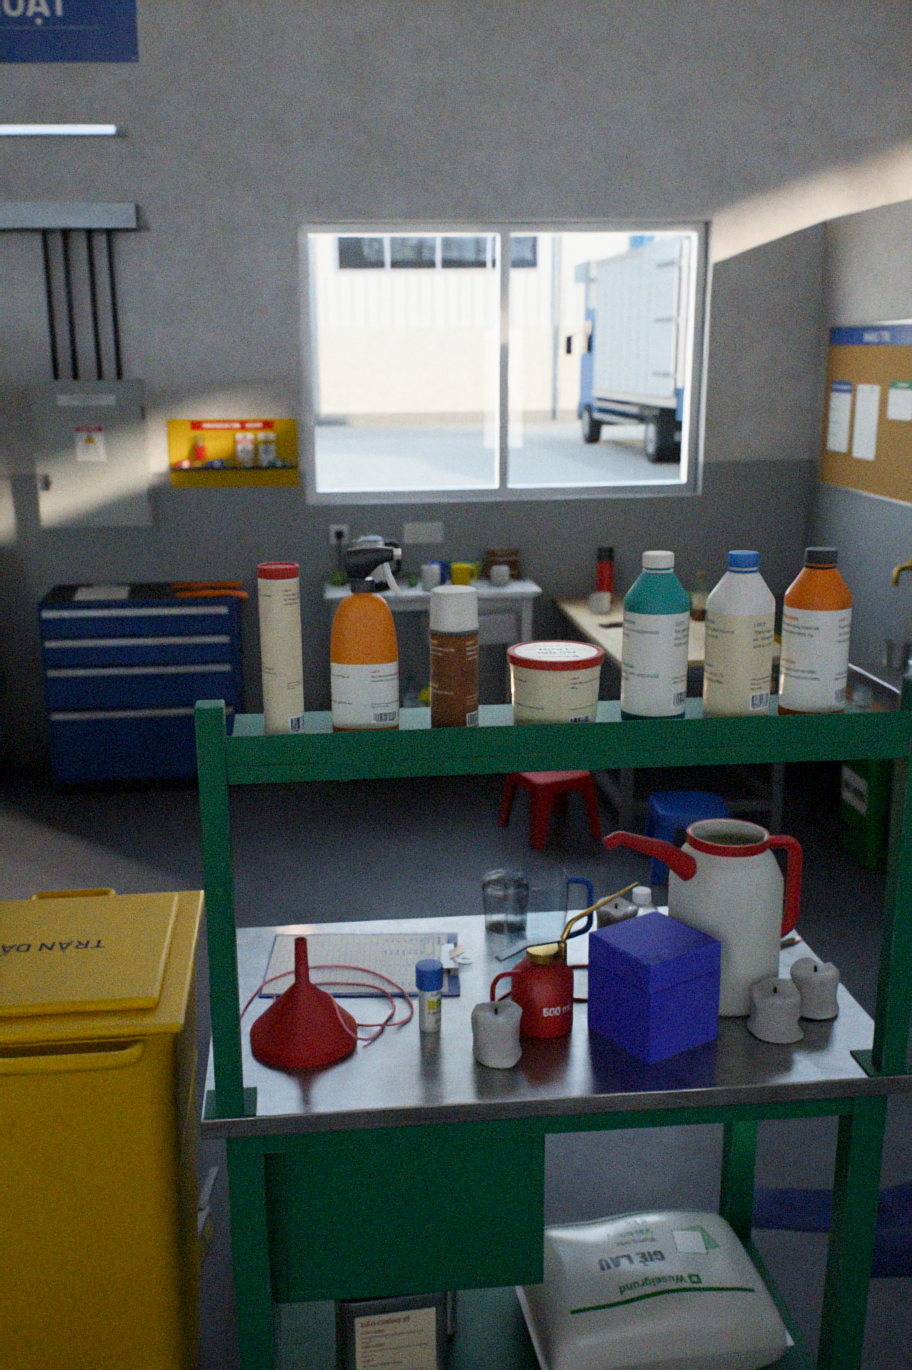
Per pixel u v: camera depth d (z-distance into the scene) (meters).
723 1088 1.825
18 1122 1.966
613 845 1.921
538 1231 1.951
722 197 5.714
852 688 5.555
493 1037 1.866
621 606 5.829
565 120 5.570
